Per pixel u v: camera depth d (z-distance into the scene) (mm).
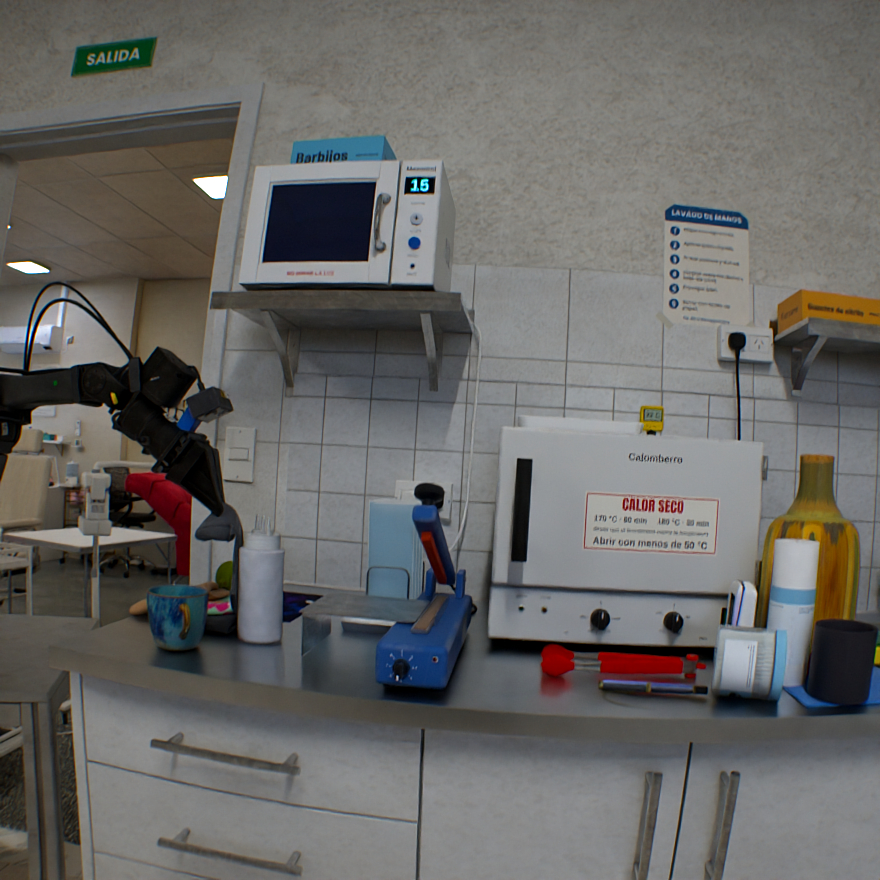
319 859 711
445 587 1283
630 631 908
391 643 701
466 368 1299
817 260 1261
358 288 1081
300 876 712
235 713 721
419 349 1305
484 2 1318
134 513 5606
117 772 729
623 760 694
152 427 825
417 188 1050
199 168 3618
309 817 713
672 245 1279
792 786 680
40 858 732
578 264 1291
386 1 1332
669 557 895
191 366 853
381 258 1052
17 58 1392
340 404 1304
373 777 709
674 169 1284
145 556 6026
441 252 1114
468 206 1307
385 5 1332
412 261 1048
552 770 698
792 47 1274
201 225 4613
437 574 913
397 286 1062
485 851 700
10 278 5830
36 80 1387
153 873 723
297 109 1336
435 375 1267
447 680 700
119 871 726
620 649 942
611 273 1286
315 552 1299
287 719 717
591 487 904
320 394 1307
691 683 776
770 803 681
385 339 1310
